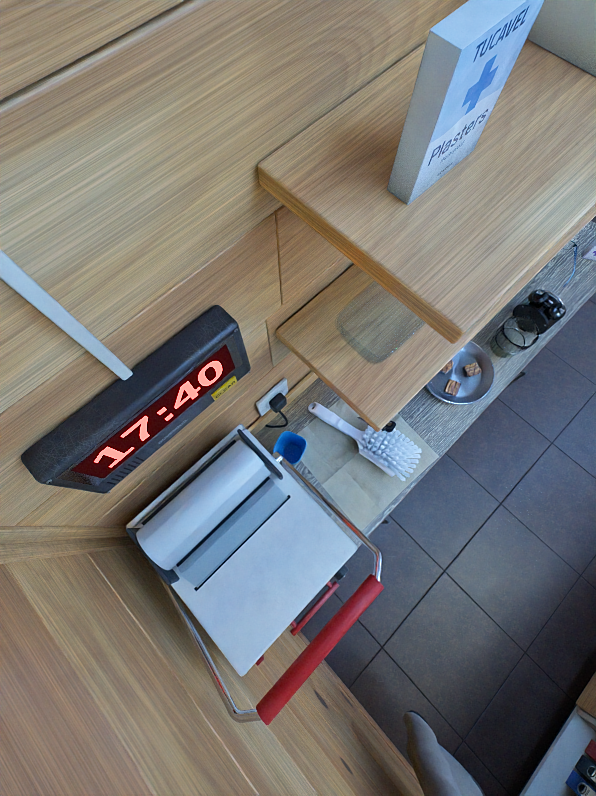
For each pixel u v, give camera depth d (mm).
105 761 368
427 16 360
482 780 1431
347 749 981
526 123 341
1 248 233
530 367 1960
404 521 1715
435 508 1734
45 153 215
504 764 1446
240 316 497
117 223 276
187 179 292
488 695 1511
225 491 596
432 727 1478
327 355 586
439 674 1532
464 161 327
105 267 295
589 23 339
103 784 350
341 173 323
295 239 462
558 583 1639
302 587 622
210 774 477
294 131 338
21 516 461
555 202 313
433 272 291
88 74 205
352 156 329
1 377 299
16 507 440
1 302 257
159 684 523
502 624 1588
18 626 401
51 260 261
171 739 464
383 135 336
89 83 208
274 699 501
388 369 579
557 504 1743
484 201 313
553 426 1860
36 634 412
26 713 339
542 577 1646
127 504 684
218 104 268
